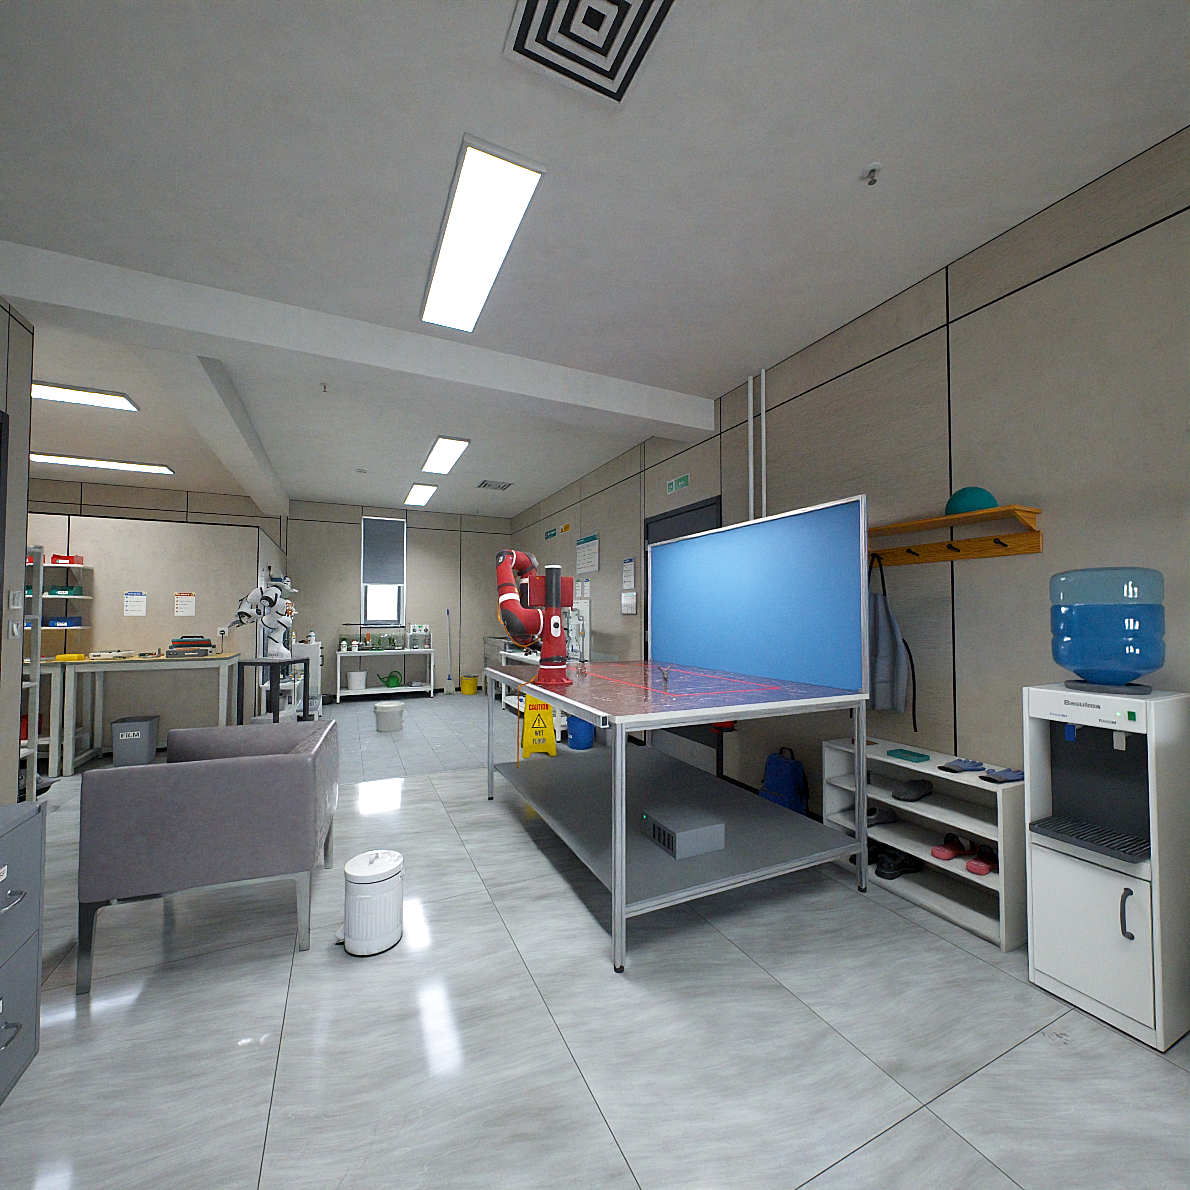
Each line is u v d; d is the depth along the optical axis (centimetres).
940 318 246.2
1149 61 154.1
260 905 220.9
